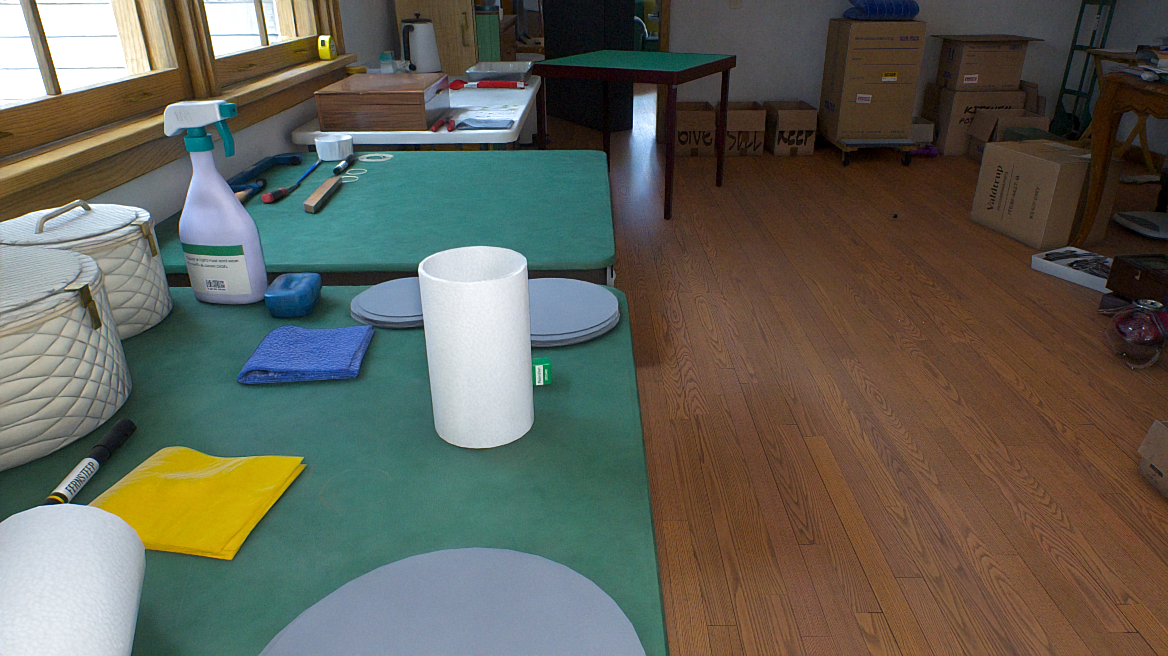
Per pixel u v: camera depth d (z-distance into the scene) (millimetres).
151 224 992
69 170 1148
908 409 2160
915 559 1612
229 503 654
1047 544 1651
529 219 1418
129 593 488
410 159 1881
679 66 3669
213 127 1660
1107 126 3049
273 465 702
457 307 676
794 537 1677
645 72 3557
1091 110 5309
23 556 459
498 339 696
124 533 519
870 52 4656
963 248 3397
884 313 2763
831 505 1776
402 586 554
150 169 1422
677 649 1403
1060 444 1996
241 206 1032
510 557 580
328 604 539
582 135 5798
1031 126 4641
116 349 804
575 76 3737
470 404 716
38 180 1083
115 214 980
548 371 842
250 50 1953
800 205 4035
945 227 3674
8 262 789
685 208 4000
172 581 579
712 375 2350
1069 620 1458
